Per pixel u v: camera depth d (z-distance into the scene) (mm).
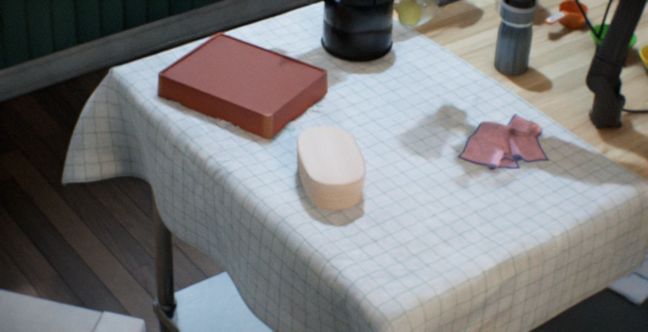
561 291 2184
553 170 2272
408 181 2227
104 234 3446
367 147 2311
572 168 2280
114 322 1873
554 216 2149
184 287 3277
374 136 2342
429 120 2395
